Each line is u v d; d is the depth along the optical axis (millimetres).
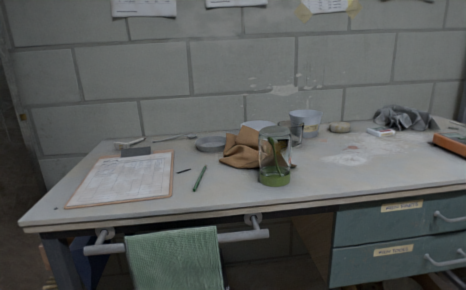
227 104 1082
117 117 1054
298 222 955
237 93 1074
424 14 1050
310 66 1069
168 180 686
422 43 1085
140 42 981
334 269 698
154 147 945
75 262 873
